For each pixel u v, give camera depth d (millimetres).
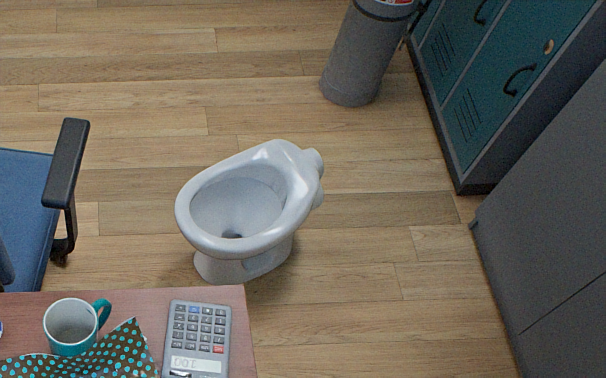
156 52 2238
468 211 1931
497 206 1729
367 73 1992
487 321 1768
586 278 1418
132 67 2206
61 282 1831
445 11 1949
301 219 1544
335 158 2024
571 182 1452
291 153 1557
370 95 2088
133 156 2033
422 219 1920
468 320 1769
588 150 1398
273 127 2082
